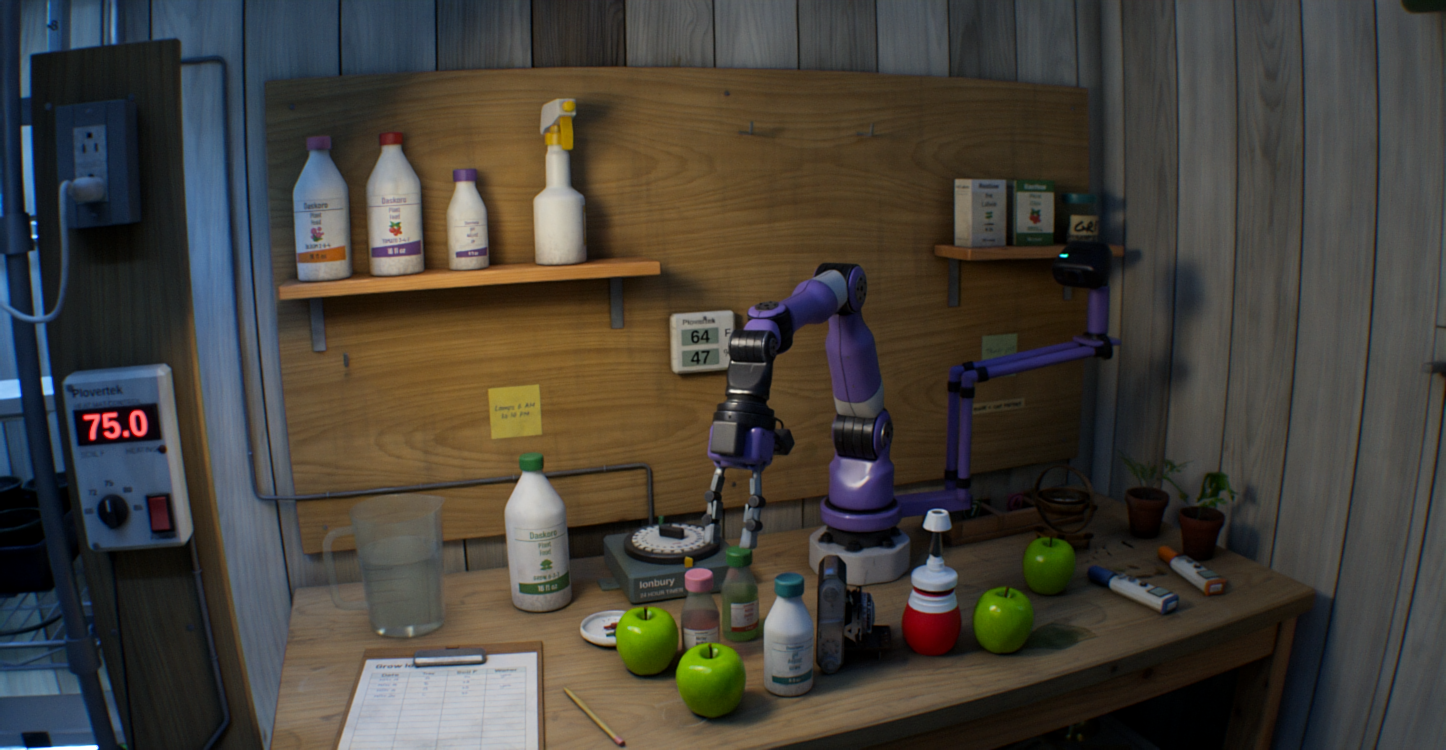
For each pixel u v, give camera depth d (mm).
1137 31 1589
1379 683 1181
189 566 936
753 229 1521
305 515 1384
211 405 1330
